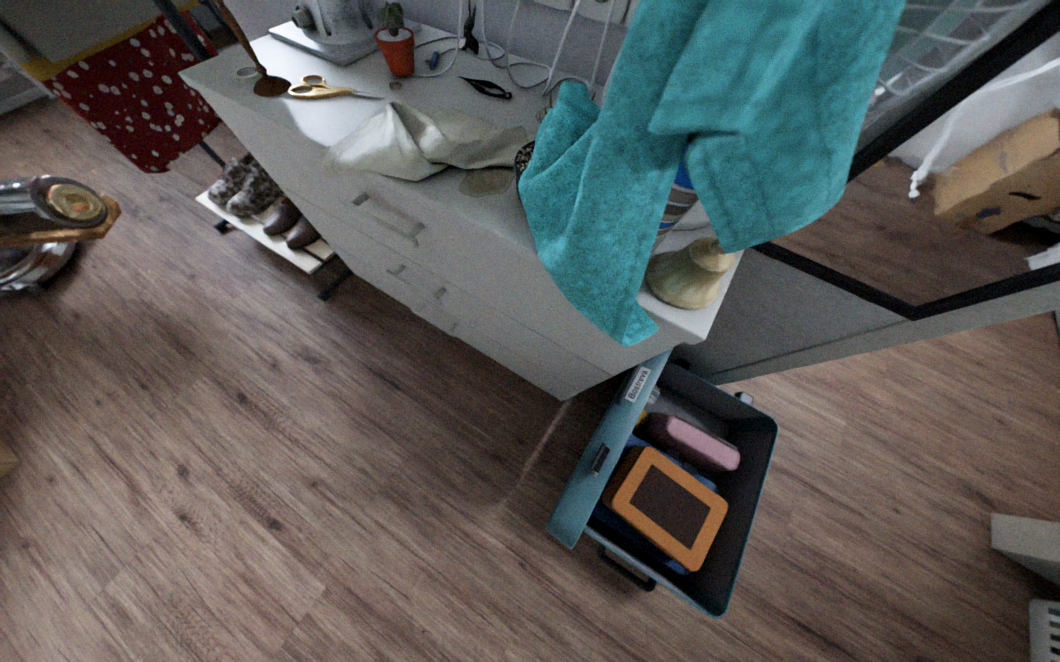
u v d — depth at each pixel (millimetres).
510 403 968
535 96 470
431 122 380
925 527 858
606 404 980
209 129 889
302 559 767
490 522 823
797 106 157
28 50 503
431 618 728
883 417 999
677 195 220
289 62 490
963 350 1127
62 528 766
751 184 192
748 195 197
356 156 367
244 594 729
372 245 671
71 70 604
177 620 700
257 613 715
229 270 1145
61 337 998
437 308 818
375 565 769
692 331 296
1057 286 345
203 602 718
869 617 761
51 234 855
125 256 1154
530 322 524
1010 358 1120
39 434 862
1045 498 904
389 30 425
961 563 821
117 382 941
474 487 859
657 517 698
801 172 179
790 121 162
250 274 1141
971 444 970
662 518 698
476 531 812
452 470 876
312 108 434
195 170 1382
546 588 764
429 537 801
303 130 410
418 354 1028
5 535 751
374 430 914
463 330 862
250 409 924
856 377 1059
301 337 1037
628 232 217
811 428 973
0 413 882
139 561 746
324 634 705
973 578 806
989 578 807
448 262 506
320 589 742
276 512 809
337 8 470
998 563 823
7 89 1507
